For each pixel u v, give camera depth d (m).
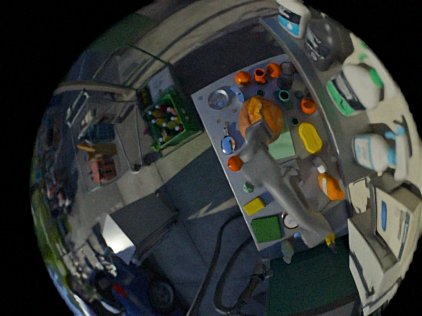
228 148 0.831
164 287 2.570
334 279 0.608
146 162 1.943
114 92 1.796
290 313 0.561
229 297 2.376
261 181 0.359
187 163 1.914
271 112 0.647
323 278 0.660
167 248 2.391
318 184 0.787
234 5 1.125
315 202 0.814
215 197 1.937
